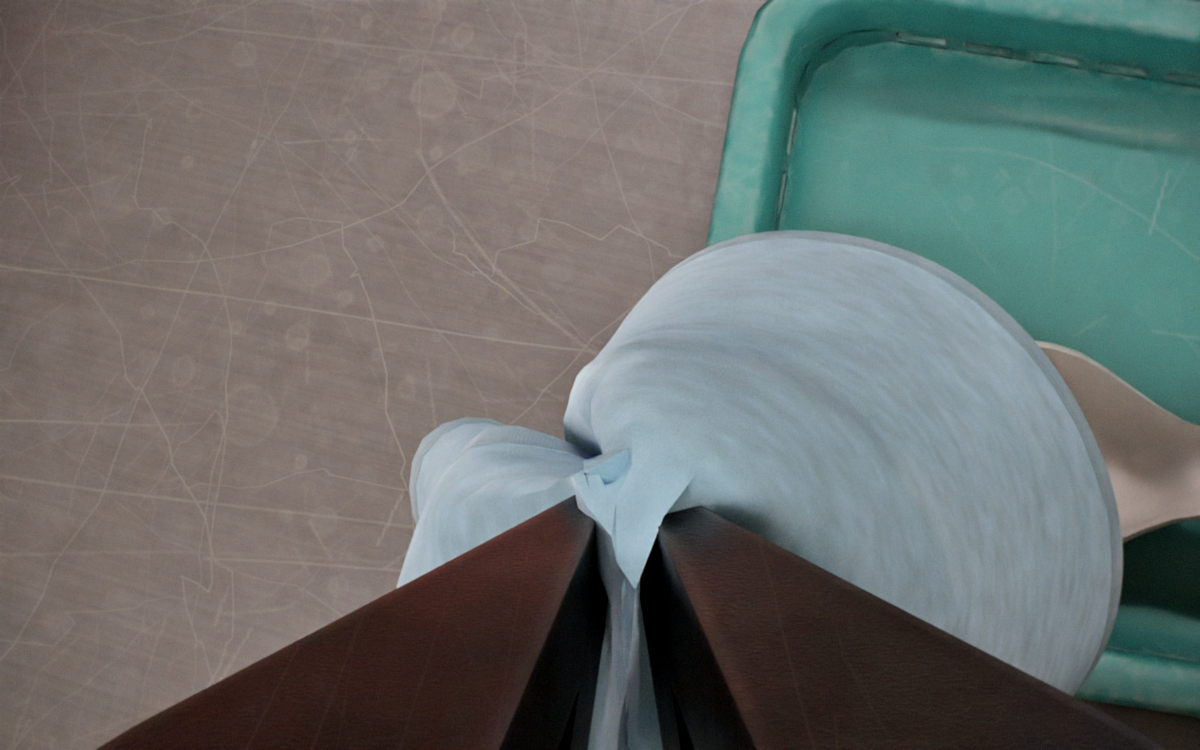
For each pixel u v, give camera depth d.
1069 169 0.395
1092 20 0.372
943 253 0.395
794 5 0.380
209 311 0.416
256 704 0.098
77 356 0.419
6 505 0.414
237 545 0.406
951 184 0.398
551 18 0.419
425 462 0.261
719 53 0.412
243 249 0.418
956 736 0.092
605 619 0.146
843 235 0.278
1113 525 0.284
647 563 0.141
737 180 0.375
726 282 0.240
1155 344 0.386
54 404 0.417
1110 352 0.387
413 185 0.416
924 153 0.400
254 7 0.429
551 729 0.115
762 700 0.099
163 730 0.094
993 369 0.253
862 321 0.230
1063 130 0.397
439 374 0.407
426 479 0.256
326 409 0.409
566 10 0.418
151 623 0.405
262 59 0.426
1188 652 0.367
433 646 0.108
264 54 0.426
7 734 0.404
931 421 0.211
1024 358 0.270
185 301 0.418
